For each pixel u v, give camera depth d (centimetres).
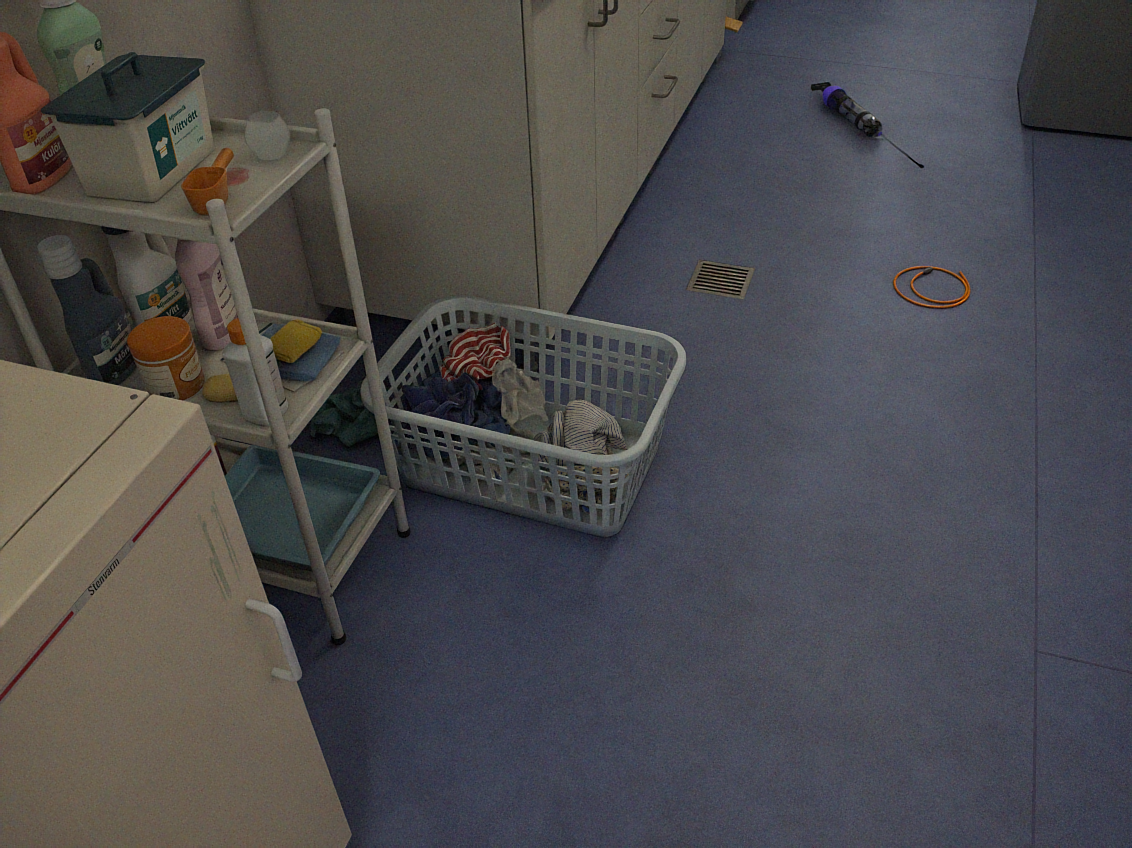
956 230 279.3
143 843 96.2
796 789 157.8
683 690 172.0
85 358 157.3
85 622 82.9
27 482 85.4
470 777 161.1
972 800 155.2
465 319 219.5
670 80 287.1
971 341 241.7
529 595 188.4
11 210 137.1
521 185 201.6
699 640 179.6
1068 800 154.4
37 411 92.5
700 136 326.2
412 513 205.0
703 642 179.3
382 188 213.0
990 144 317.3
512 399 208.9
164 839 99.6
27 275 156.4
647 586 189.2
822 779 158.9
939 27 392.3
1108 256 267.7
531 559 195.0
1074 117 317.4
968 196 293.2
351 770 162.6
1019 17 399.0
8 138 132.4
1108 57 303.2
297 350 161.4
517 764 162.6
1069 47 304.6
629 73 245.4
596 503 196.3
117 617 86.7
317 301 240.2
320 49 196.4
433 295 227.3
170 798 99.3
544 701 171.3
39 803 81.3
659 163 313.2
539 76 188.0
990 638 177.7
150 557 89.6
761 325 248.9
